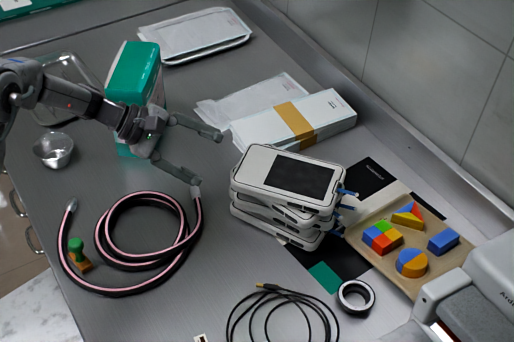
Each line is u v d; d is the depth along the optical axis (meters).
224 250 1.129
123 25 1.627
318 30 1.422
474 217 1.153
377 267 1.086
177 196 1.220
